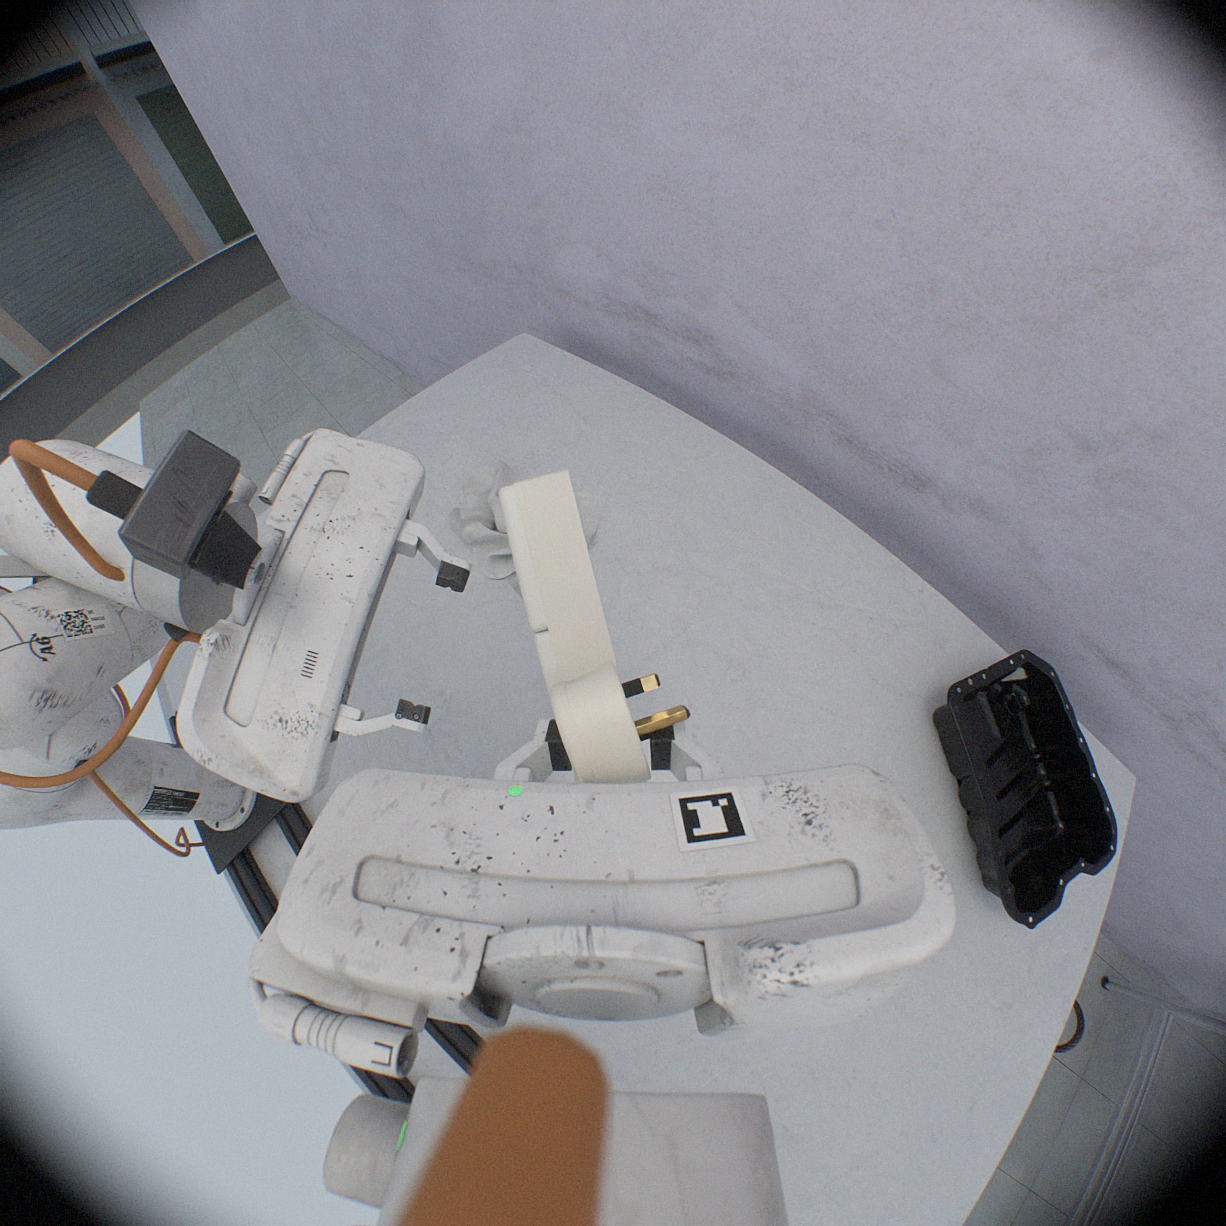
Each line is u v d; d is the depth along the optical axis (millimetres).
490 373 832
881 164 298
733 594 588
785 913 83
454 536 636
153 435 2038
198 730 128
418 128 643
